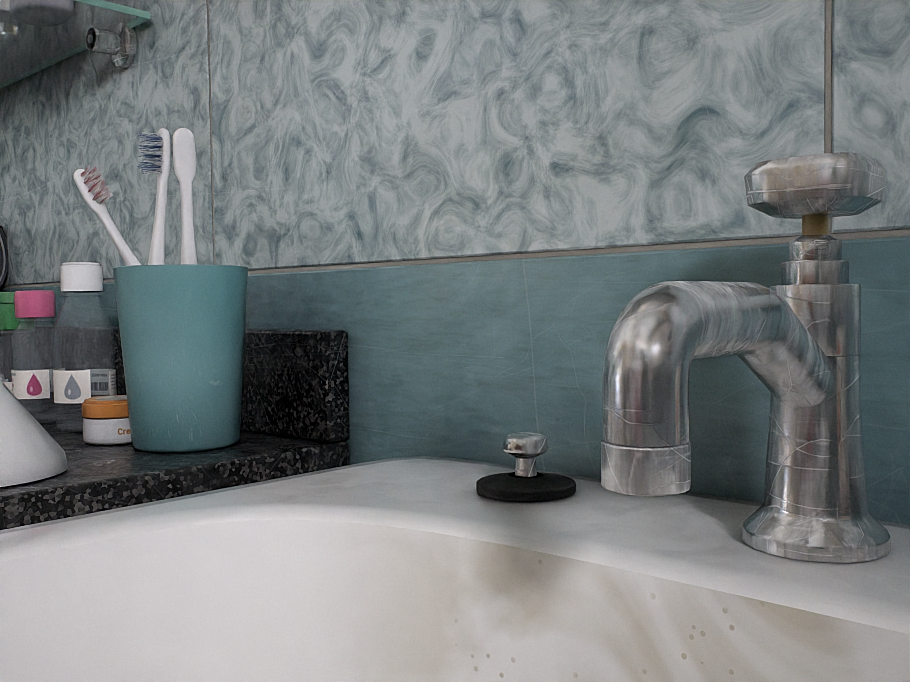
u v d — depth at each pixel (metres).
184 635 0.357
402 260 0.520
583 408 0.436
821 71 0.351
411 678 0.348
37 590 0.322
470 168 0.480
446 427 0.500
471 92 0.477
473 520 0.349
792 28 0.358
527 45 0.450
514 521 0.346
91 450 0.534
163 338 0.511
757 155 0.370
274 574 0.369
